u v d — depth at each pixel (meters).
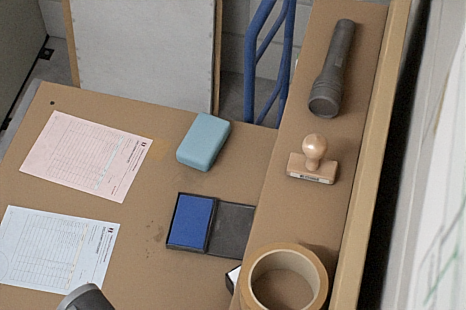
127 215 1.419
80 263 1.366
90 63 2.588
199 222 1.394
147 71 2.548
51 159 1.486
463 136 0.393
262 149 1.496
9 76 2.597
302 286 0.933
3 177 1.466
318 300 0.873
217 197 1.438
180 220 1.396
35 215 1.419
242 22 2.530
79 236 1.395
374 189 0.726
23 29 2.627
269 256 0.911
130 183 1.455
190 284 1.343
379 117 0.772
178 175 1.465
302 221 0.982
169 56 2.479
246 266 0.896
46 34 2.832
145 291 1.337
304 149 0.965
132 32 2.448
